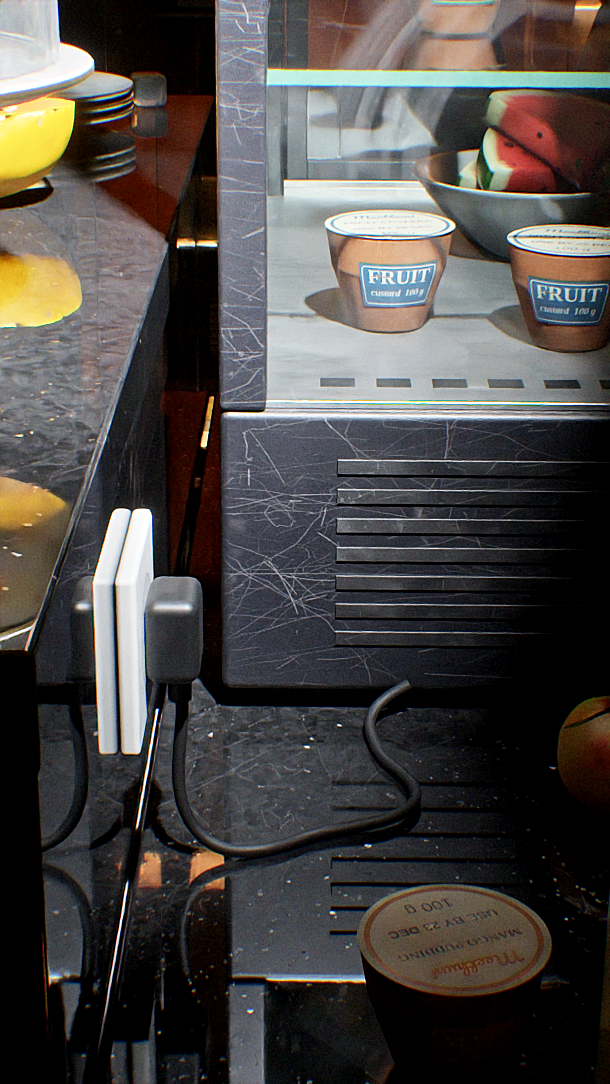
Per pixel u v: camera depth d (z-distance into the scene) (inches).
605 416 36.86
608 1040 26.77
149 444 36.89
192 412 50.27
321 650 38.71
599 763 34.27
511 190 46.67
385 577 38.04
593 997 30.14
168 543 42.10
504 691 39.91
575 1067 28.49
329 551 37.89
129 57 127.83
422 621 38.45
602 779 34.32
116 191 43.35
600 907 32.57
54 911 23.55
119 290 34.84
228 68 34.36
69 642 23.27
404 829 34.97
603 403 36.96
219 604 44.53
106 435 27.35
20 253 37.54
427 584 38.09
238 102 34.58
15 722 20.55
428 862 33.90
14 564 22.55
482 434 36.94
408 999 26.63
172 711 39.36
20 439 26.87
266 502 37.50
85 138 49.83
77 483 25.19
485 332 41.70
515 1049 28.89
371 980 27.23
